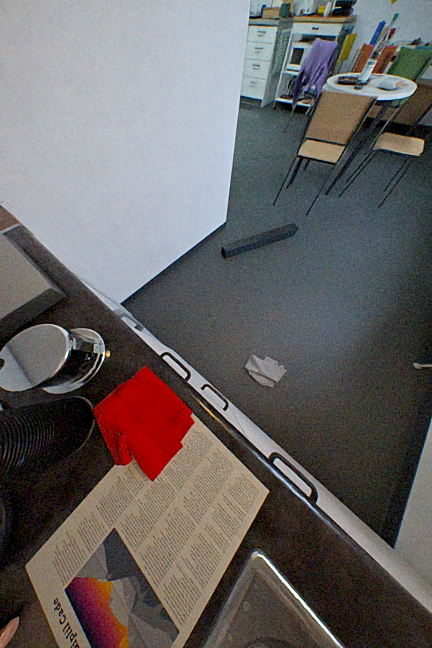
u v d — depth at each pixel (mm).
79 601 178
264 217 1750
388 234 1590
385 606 172
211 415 252
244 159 2317
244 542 194
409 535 679
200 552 191
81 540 197
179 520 202
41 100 458
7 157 476
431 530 646
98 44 468
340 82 1325
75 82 480
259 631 169
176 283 1398
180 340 1175
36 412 186
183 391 267
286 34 2573
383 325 1186
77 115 522
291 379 1043
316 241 1574
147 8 490
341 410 963
